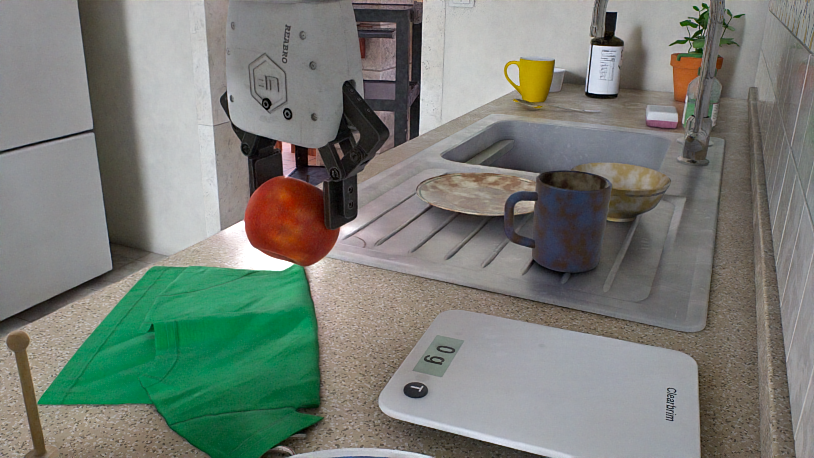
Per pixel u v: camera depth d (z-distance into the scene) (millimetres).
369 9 2902
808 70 683
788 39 985
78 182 2578
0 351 575
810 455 364
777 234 703
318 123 465
